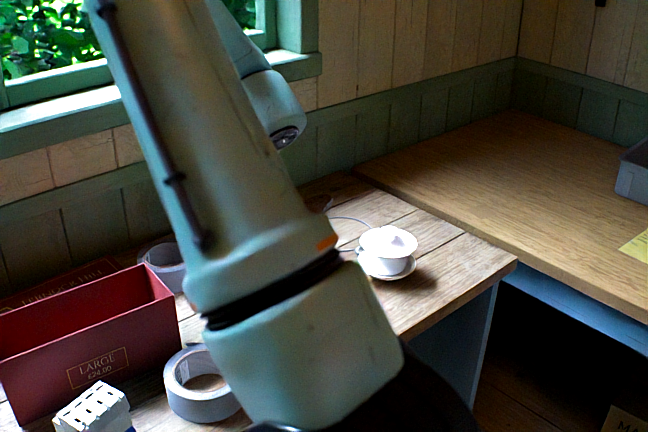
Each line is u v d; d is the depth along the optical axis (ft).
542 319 6.312
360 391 1.070
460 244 3.860
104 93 3.363
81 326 2.849
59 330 2.776
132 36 1.136
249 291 1.038
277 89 2.360
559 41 5.543
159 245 3.535
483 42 5.487
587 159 5.088
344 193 4.450
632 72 5.095
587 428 4.972
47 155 3.171
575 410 5.164
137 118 1.147
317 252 1.085
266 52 4.144
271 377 1.040
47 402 2.506
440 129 5.532
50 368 2.455
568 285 3.627
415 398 1.113
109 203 3.547
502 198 4.422
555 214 4.222
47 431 2.451
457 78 5.384
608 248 3.830
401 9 4.600
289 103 2.352
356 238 3.916
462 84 5.504
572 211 4.264
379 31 4.534
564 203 4.370
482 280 3.520
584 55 5.397
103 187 3.456
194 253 1.086
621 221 4.145
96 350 2.576
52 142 3.101
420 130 5.333
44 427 2.469
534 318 6.328
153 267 3.321
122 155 3.490
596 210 4.283
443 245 3.847
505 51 5.798
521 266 4.024
